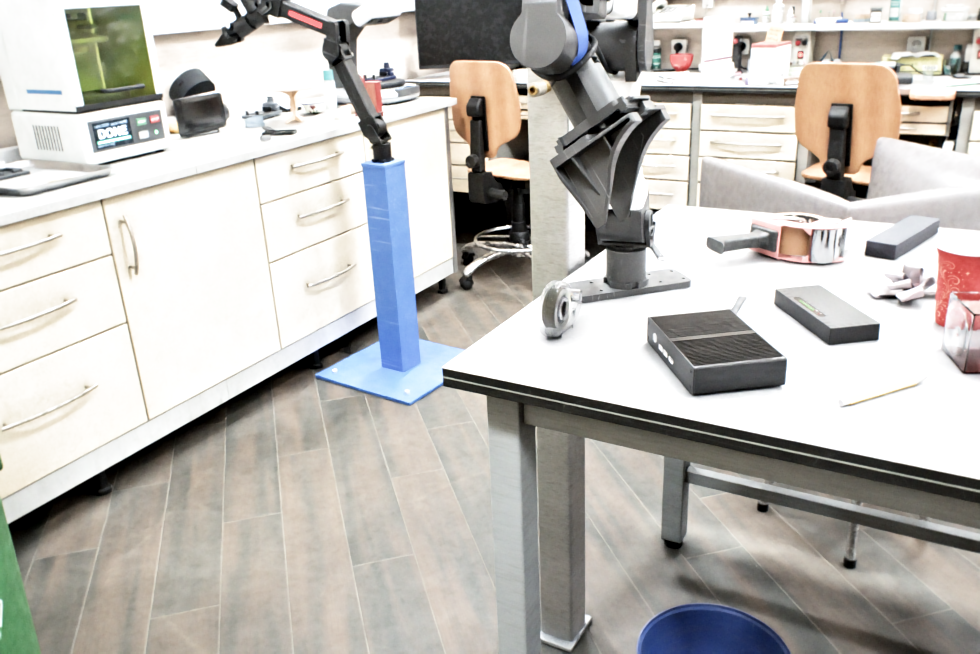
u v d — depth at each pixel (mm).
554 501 1625
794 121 3380
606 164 868
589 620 1788
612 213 1261
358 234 3103
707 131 3568
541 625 1757
